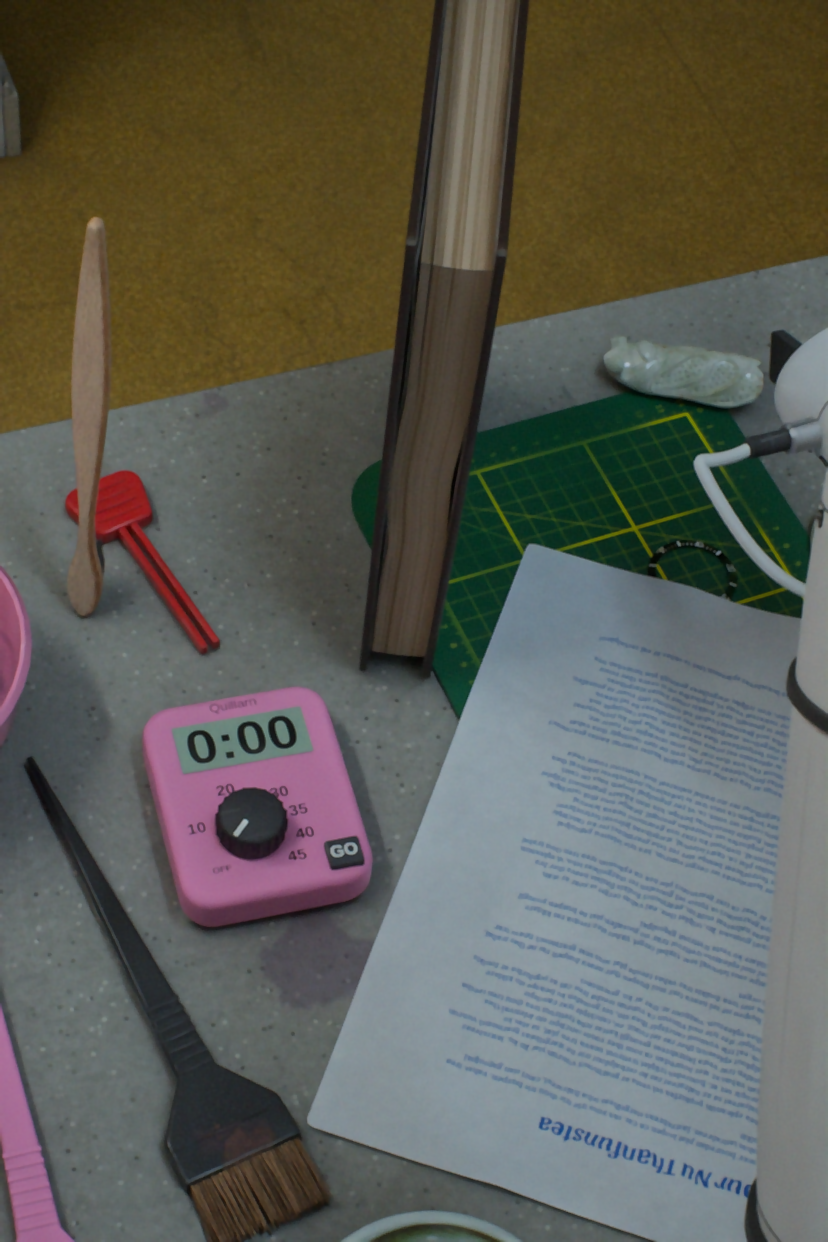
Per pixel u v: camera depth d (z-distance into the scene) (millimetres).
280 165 2455
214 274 2360
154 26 2560
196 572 1019
